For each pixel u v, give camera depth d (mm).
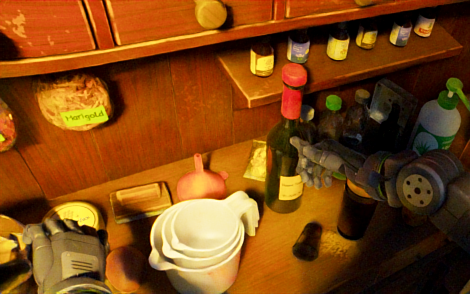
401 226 926
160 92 747
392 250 885
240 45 774
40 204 763
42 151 698
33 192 740
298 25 495
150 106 756
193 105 807
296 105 689
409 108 1058
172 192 841
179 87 762
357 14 534
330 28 865
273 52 719
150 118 773
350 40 865
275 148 738
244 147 947
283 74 650
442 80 1274
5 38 344
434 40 940
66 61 377
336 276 821
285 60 782
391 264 993
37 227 474
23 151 680
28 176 714
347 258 849
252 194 882
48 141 691
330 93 1004
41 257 443
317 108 1015
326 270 823
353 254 858
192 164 889
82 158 750
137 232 777
